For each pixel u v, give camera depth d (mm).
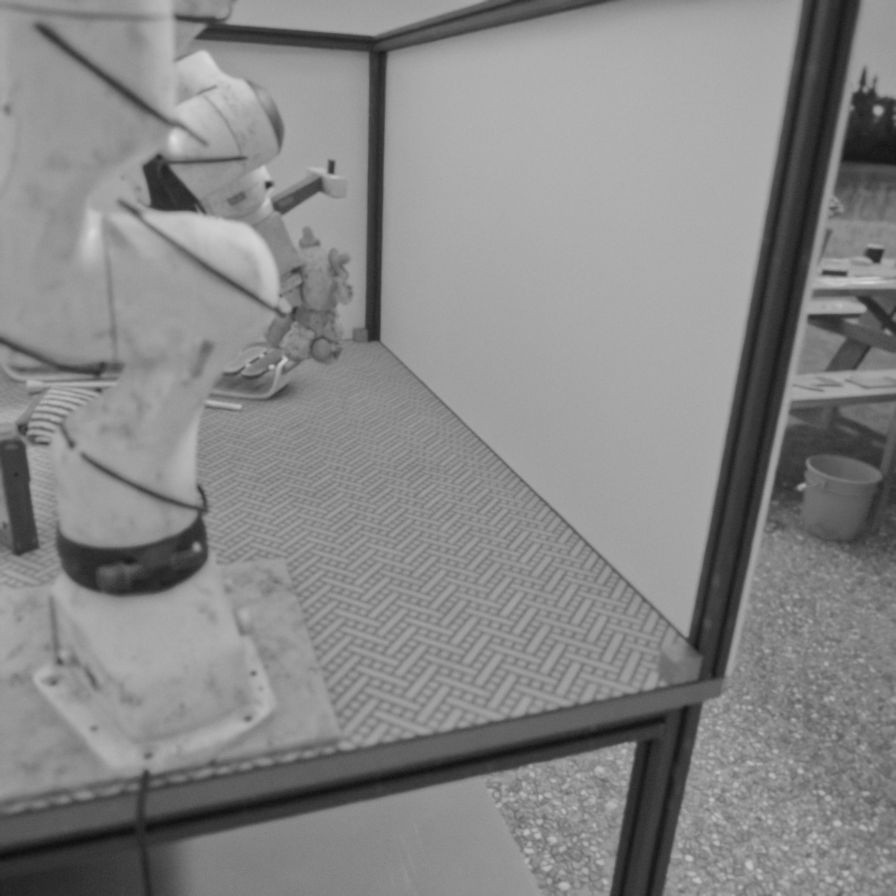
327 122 1704
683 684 762
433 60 1408
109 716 646
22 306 555
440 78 1382
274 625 801
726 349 740
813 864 1564
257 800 670
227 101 872
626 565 934
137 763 609
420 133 1503
